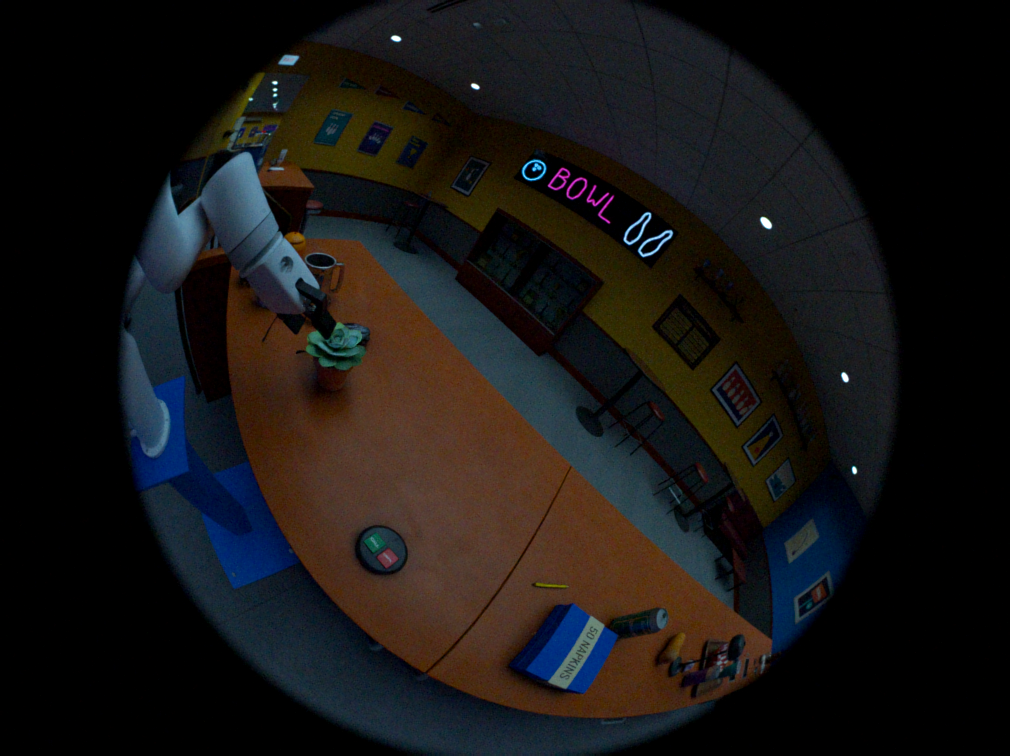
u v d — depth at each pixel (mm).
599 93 1212
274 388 299
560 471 600
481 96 2360
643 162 2197
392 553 244
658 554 533
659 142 1502
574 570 388
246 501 426
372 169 3146
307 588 387
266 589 238
